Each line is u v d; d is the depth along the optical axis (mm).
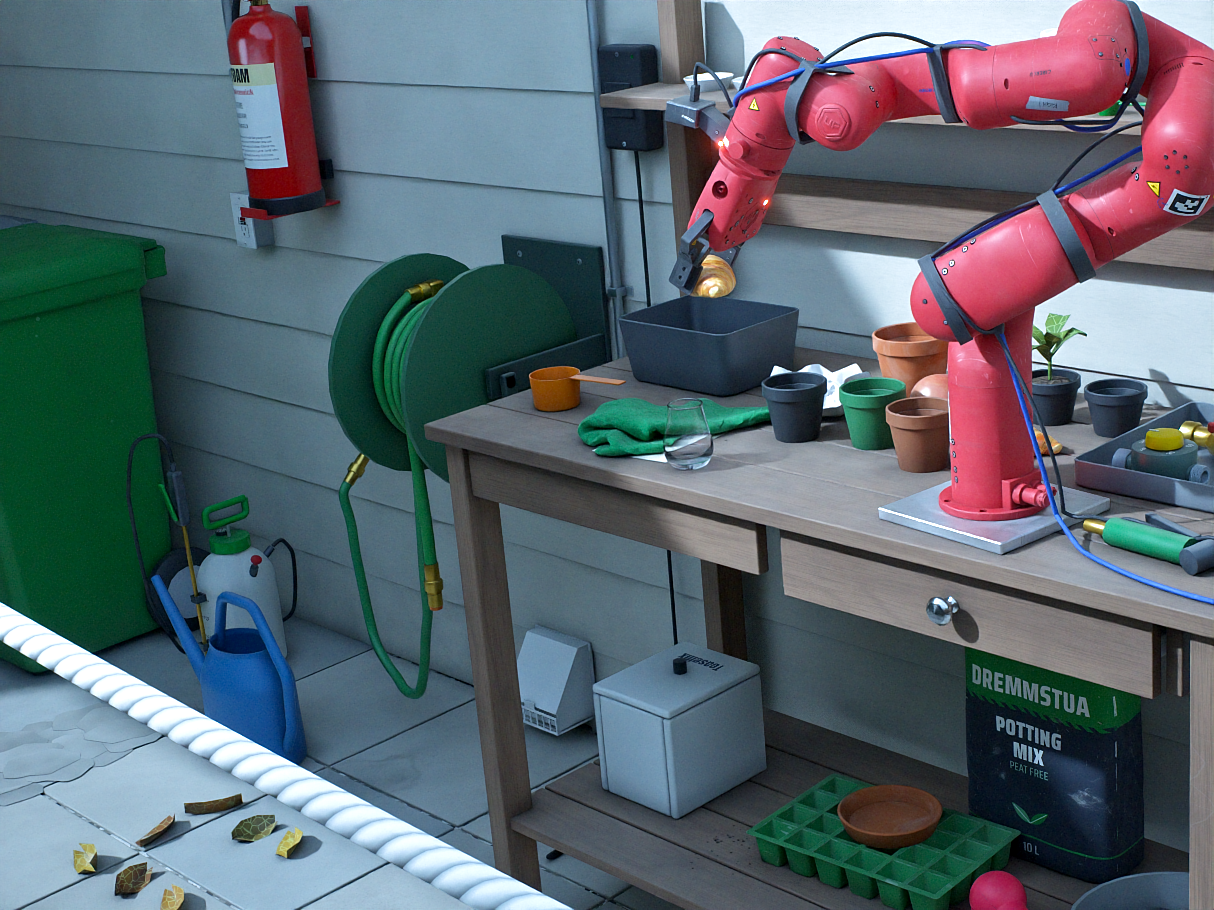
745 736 3050
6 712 4116
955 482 2255
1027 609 2151
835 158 2938
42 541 4187
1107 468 2303
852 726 3247
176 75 4231
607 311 3405
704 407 2726
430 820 3492
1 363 4033
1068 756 2652
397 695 4022
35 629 285
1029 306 2057
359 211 3871
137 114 4390
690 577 3443
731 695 3009
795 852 2773
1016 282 2045
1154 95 1988
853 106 2046
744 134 2126
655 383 2938
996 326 2112
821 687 3279
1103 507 2252
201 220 4313
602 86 3194
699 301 3051
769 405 2605
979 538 2174
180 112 4256
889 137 2854
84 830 3574
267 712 3685
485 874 214
